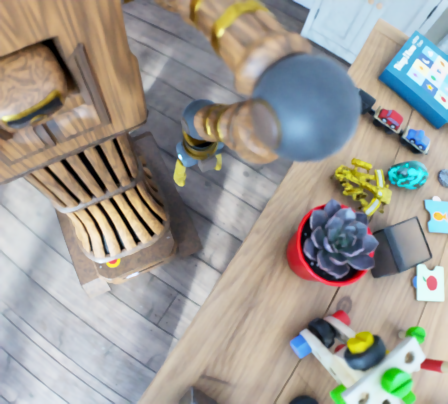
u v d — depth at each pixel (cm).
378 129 61.6
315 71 21.4
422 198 57.8
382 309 49.8
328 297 49.4
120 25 33.4
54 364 102.8
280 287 49.0
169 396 41.7
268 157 33.1
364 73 66.5
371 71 67.1
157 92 145.1
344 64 167.7
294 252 45.1
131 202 89.2
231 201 132.5
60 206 73.5
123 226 94.8
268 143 25.1
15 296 108.4
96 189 71.9
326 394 44.3
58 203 70.8
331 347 46.8
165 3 34.1
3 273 110.3
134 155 73.8
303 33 166.8
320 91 21.2
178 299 117.4
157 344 111.1
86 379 103.0
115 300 114.1
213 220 128.9
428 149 62.1
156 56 152.2
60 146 48.5
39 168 50.9
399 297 50.8
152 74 148.2
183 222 113.4
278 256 50.5
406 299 50.8
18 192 121.5
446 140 64.0
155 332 112.4
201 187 132.7
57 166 55.6
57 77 33.9
